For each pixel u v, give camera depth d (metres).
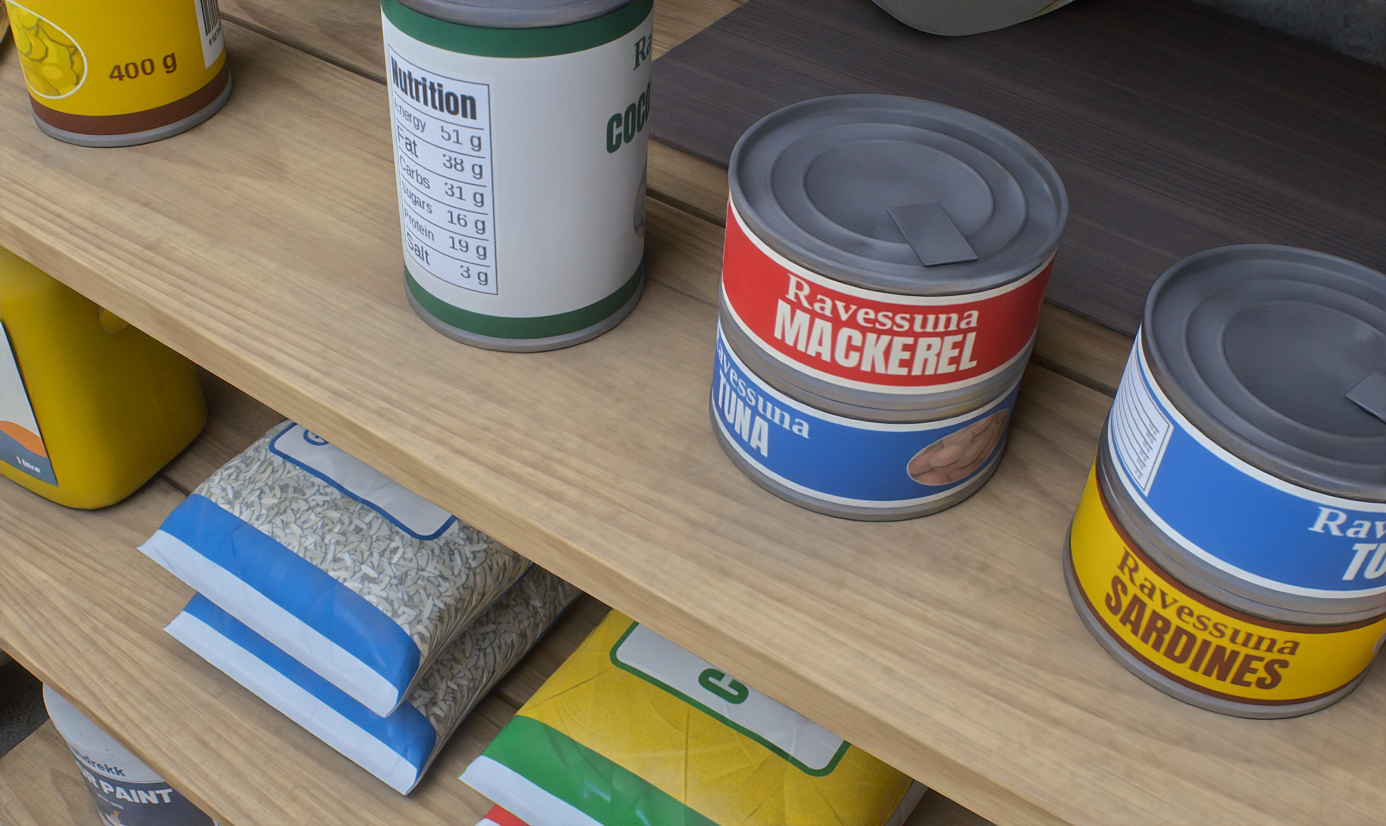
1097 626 0.339
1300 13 0.601
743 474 0.379
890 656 0.335
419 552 0.673
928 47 0.564
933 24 0.561
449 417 0.390
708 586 0.349
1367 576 0.290
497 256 0.388
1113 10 0.601
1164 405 0.296
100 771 1.034
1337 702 0.329
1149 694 0.329
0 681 1.352
